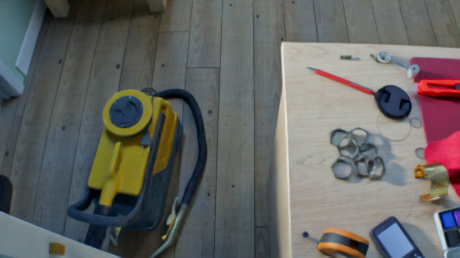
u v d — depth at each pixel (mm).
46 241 408
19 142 1565
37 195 1472
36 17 1757
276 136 1084
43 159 1533
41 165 1525
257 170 1503
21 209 1449
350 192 648
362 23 1779
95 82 1673
